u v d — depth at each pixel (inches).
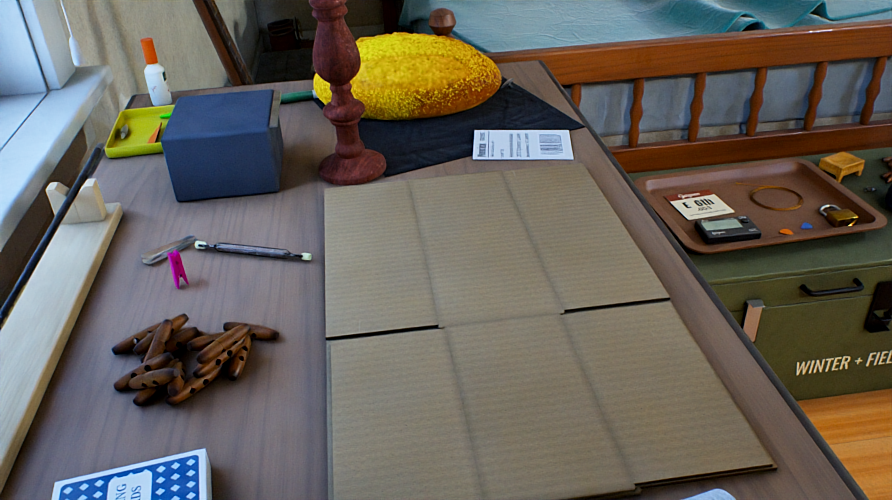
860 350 58.29
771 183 63.52
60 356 24.04
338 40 30.36
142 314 25.81
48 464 20.37
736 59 67.27
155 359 22.46
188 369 23.35
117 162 35.91
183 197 32.17
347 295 25.75
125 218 31.39
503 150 35.13
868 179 63.67
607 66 65.98
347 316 24.78
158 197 32.81
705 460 19.22
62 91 40.82
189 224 30.77
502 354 22.91
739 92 71.26
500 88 41.71
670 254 27.57
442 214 30.04
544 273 26.39
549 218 29.46
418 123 38.22
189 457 19.43
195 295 26.61
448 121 38.29
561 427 20.35
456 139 36.46
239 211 31.50
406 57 37.24
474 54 38.28
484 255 27.47
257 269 27.83
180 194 32.08
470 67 37.57
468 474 19.15
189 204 32.17
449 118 38.59
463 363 22.64
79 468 20.21
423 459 19.61
